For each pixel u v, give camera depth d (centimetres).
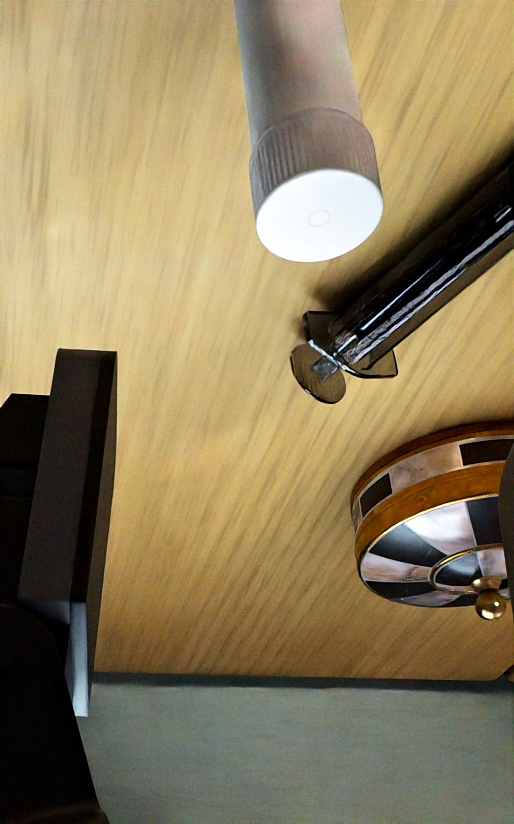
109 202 23.4
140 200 23.4
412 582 33.2
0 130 21.7
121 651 44.2
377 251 24.7
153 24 19.7
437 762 53.3
